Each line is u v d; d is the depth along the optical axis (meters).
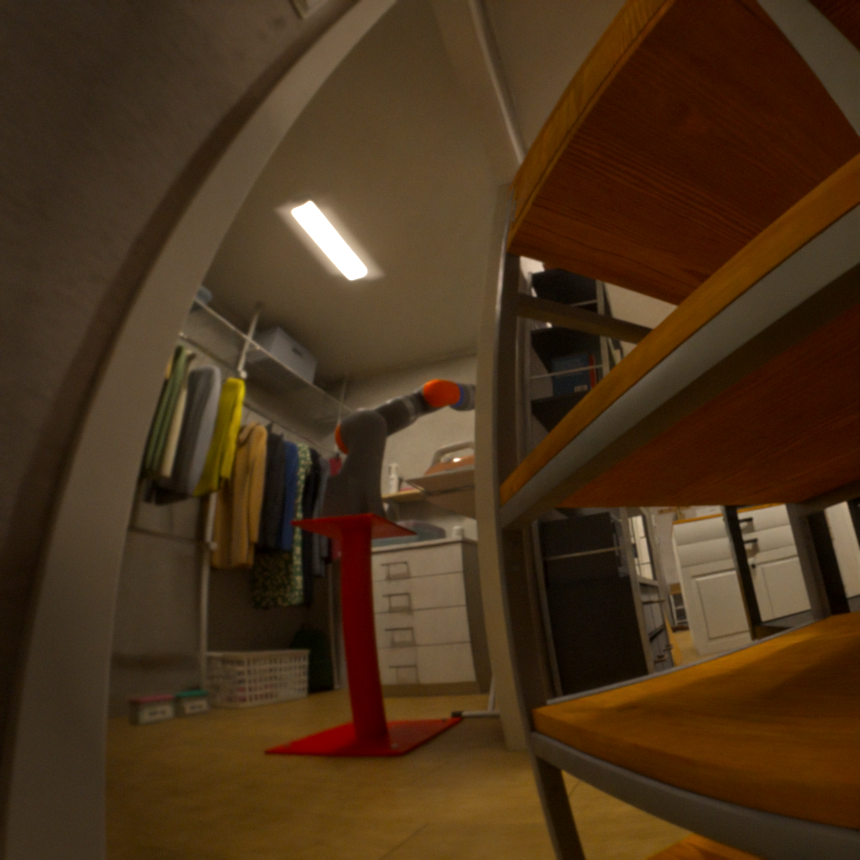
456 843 0.420
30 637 0.088
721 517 2.577
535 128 1.614
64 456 0.129
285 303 1.890
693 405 0.228
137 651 0.892
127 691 0.795
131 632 0.890
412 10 0.966
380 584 1.871
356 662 0.986
